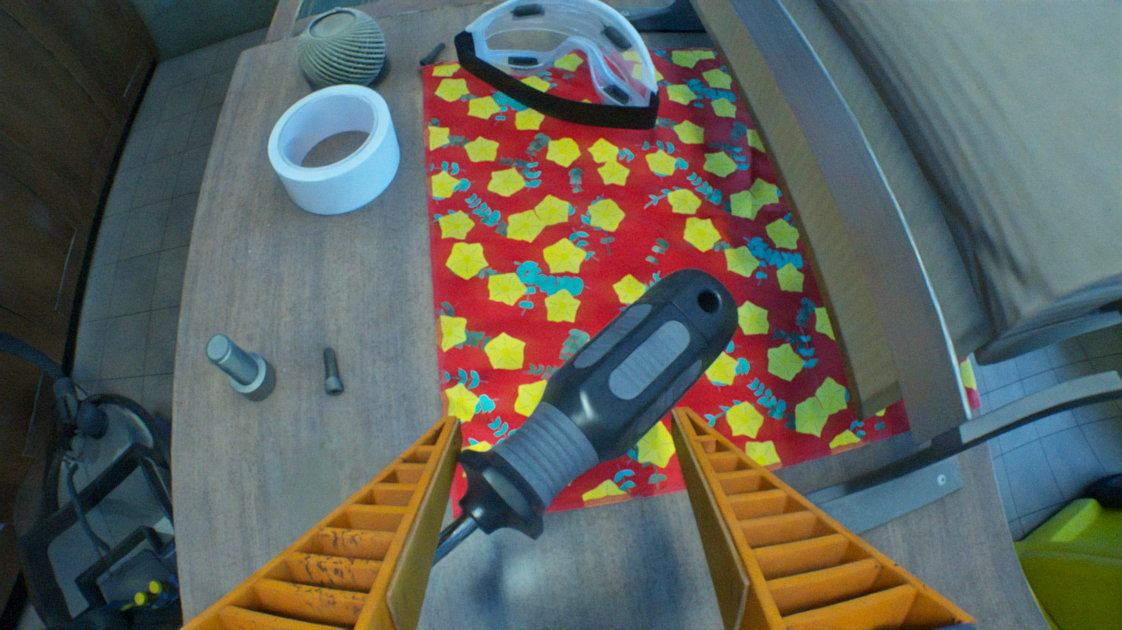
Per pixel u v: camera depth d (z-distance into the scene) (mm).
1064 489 1196
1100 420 1288
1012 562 318
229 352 318
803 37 216
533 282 412
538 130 472
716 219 439
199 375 376
